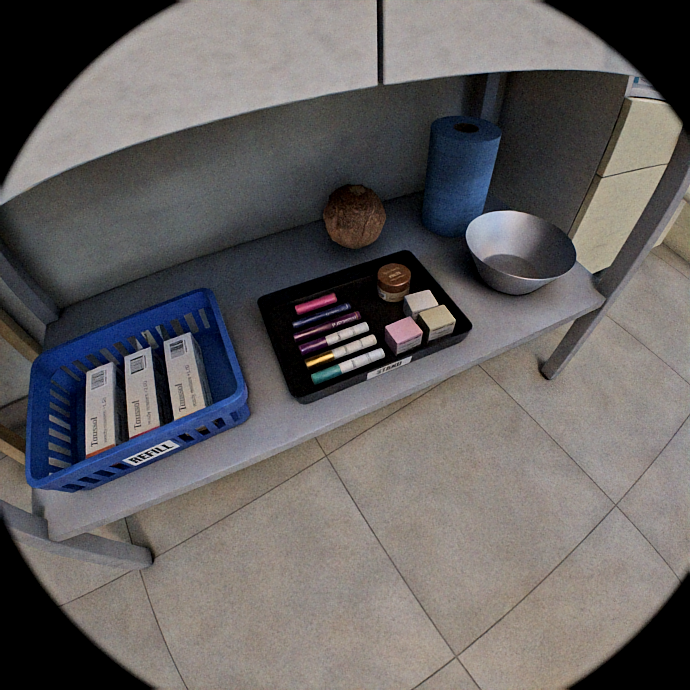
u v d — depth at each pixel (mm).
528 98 688
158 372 511
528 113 707
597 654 503
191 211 660
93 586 601
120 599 591
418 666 528
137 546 600
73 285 651
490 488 705
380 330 575
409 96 667
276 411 498
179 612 583
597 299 604
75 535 413
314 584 614
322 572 626
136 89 121
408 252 645
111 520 423
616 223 776
